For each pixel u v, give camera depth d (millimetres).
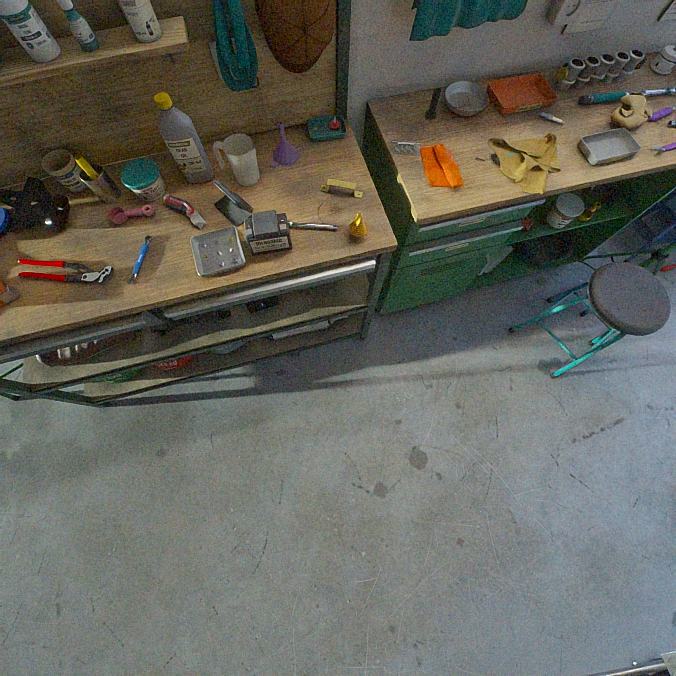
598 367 1679
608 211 1412
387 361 1679
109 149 933
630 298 1228
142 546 1405
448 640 1310
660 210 1794
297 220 917
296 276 904
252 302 1292
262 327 1263
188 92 854
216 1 660
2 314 820
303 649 1296
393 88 1033
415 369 1667
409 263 1196
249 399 1612
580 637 1313
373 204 937
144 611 1330
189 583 1364
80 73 749
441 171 952
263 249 860
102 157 949
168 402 1603
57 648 1284
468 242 1167
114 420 1573
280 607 1341
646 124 1028
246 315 1278
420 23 804
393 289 1381
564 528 1442
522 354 1697
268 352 1564
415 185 936
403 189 948
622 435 1572
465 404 1613
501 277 1713
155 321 933
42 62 652
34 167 918
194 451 1532
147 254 879
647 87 1085
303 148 1002
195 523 1437
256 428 1568
